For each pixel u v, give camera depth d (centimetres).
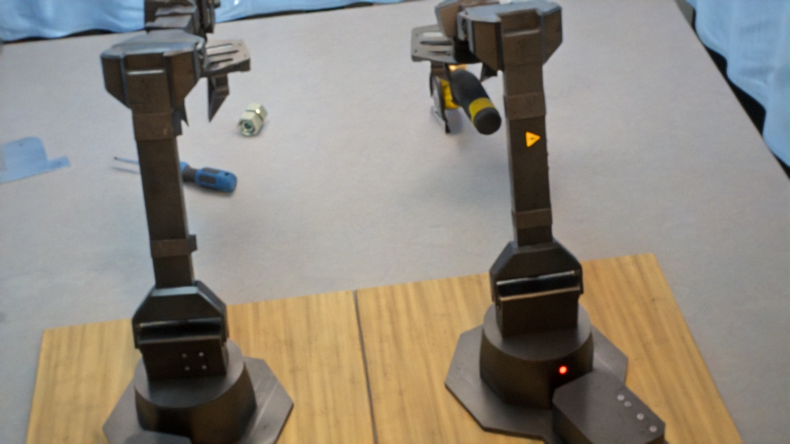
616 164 187.3
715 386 148.3
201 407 139.9
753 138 190.2
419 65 213.6
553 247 140.3
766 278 165.2
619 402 139.7
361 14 229.1
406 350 156.1
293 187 188.0
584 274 165.4
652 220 176.2
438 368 153.3
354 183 187.8
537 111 134.9
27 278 174.9
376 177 188.6
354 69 214.0
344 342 158.0
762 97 196.7
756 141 189.5
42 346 161.2
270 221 181.7
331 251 175.3
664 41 214.4
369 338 158.3
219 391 141.0
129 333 162.0
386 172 189.5
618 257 167.7
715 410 145.3
